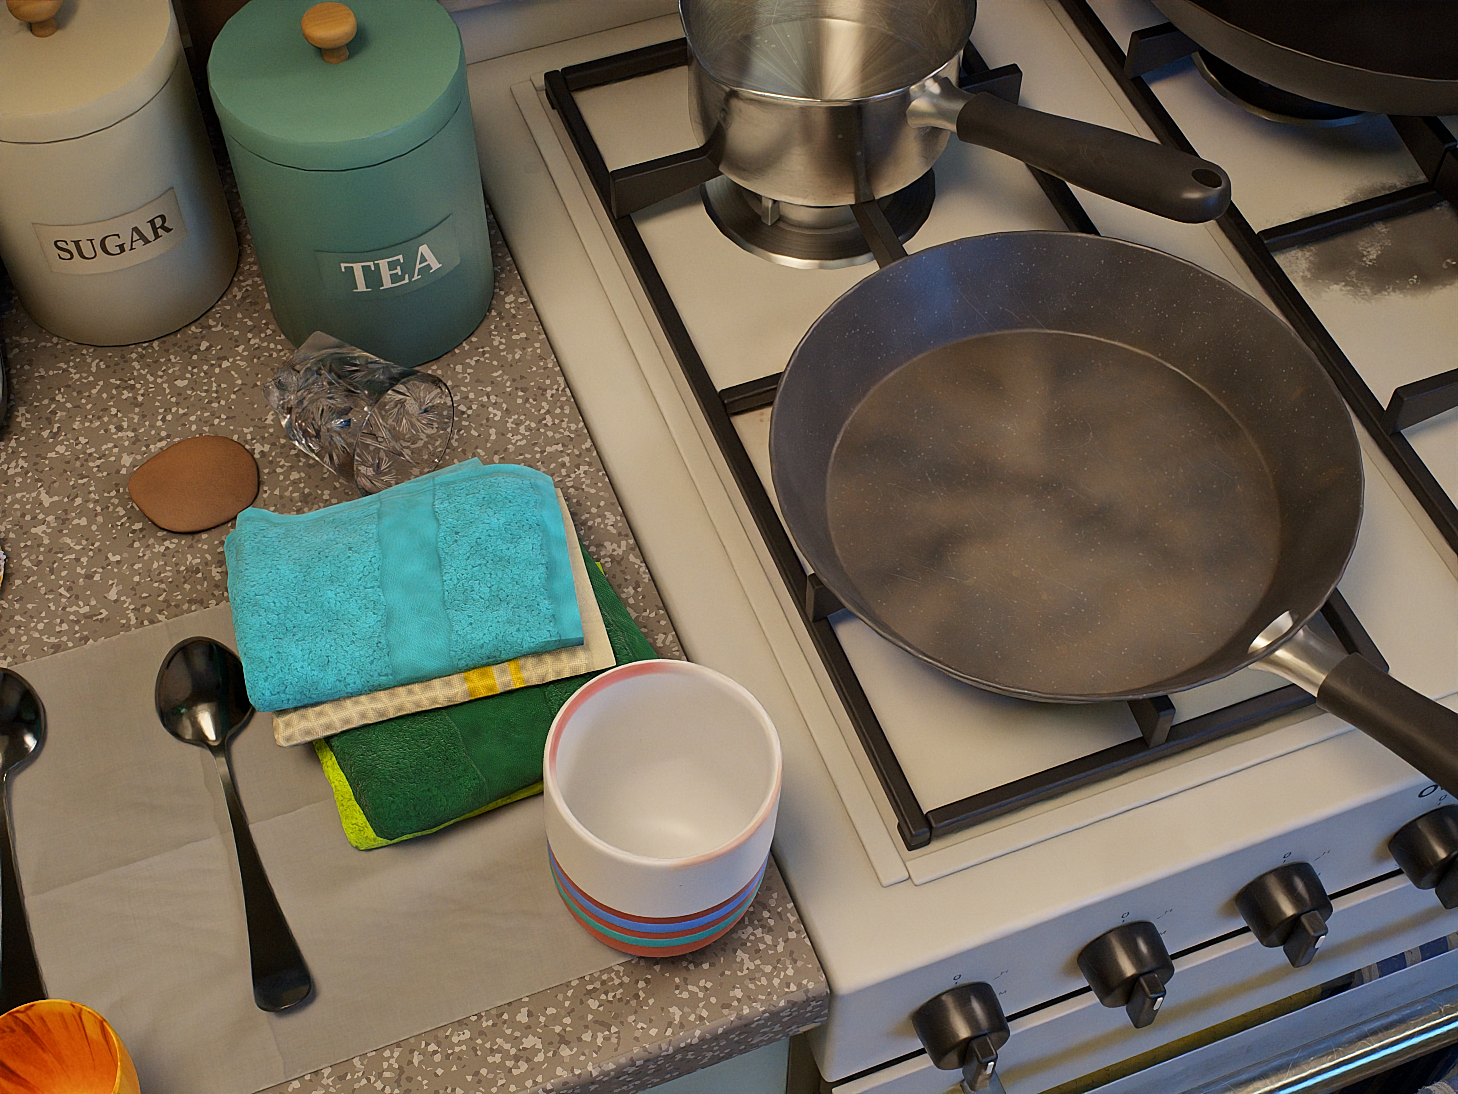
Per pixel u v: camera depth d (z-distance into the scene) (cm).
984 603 81.0
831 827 80.5
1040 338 89.1
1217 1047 100.4
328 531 80.1
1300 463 83.4
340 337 88.7
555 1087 71.9
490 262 92.2
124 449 88.1
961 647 79.8
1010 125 87.4
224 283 93.0
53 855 76.8
